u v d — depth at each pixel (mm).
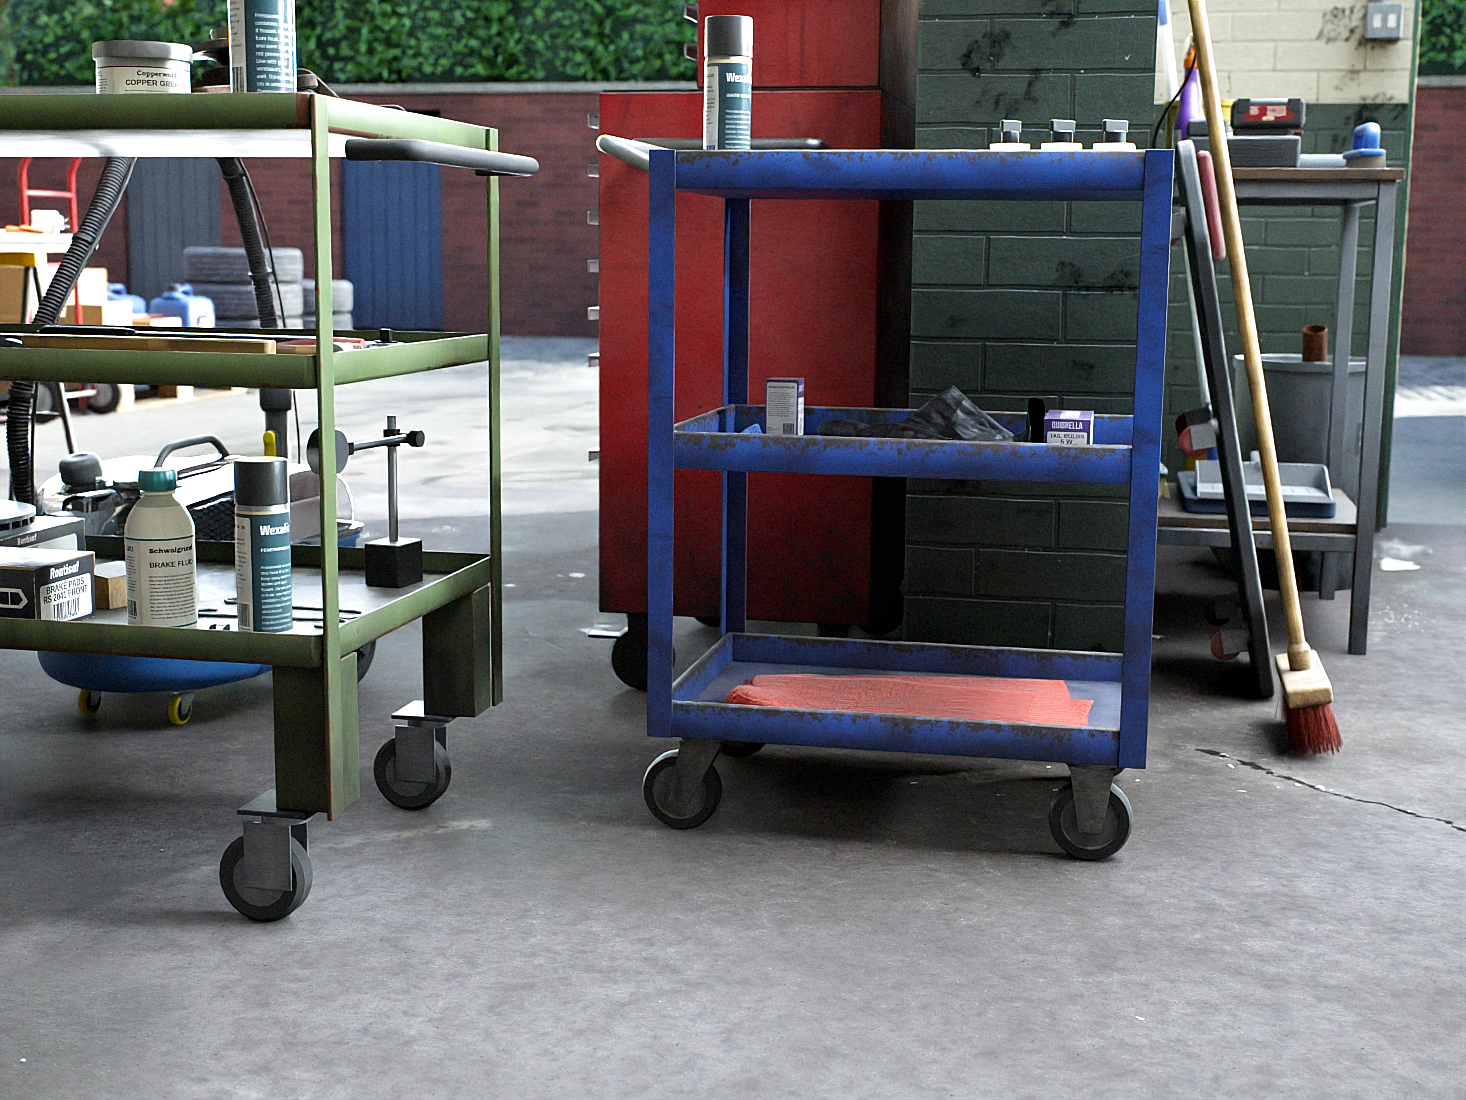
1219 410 2977
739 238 2628
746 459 2225
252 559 1951
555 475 6004
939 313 2675
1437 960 1938
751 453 2223
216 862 2202
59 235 5235
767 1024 1758
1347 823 2404
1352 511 3583
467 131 2240
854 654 2670
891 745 2241
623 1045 1708
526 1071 1652
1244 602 3084
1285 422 4018
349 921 2015
